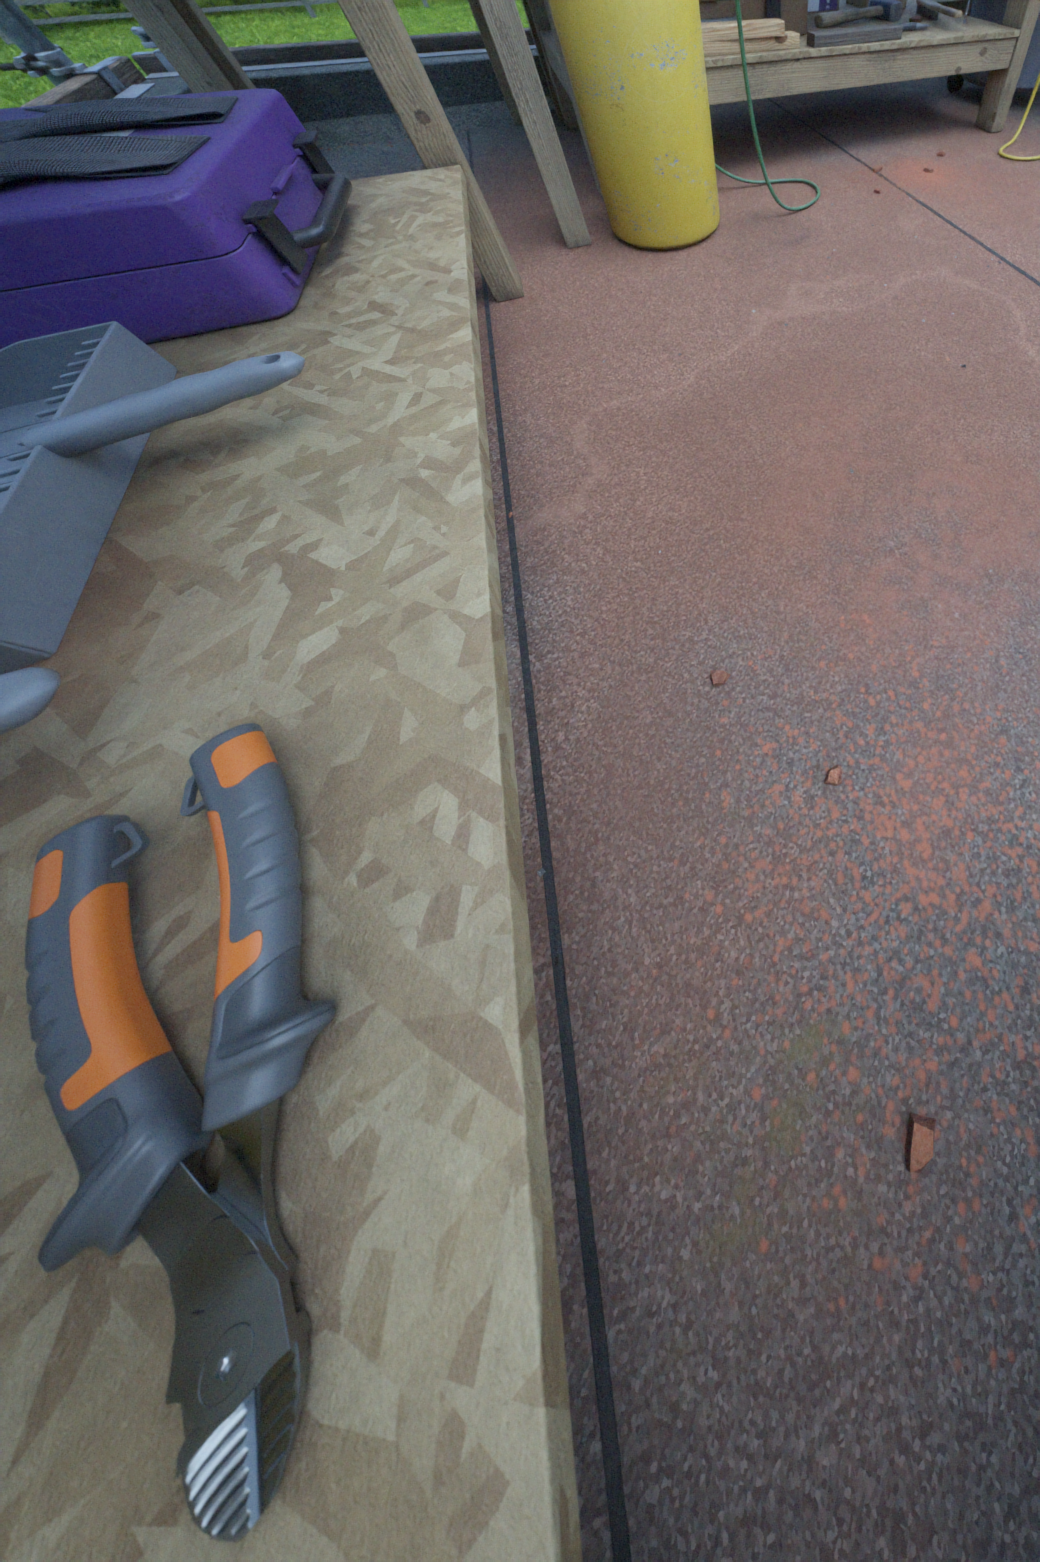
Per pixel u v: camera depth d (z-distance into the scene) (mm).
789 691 433
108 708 229
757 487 579
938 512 561
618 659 448
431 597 266
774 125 1450
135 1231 135
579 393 679
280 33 12836
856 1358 238
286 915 172
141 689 234
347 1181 147
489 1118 155
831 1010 311
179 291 385
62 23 13286
